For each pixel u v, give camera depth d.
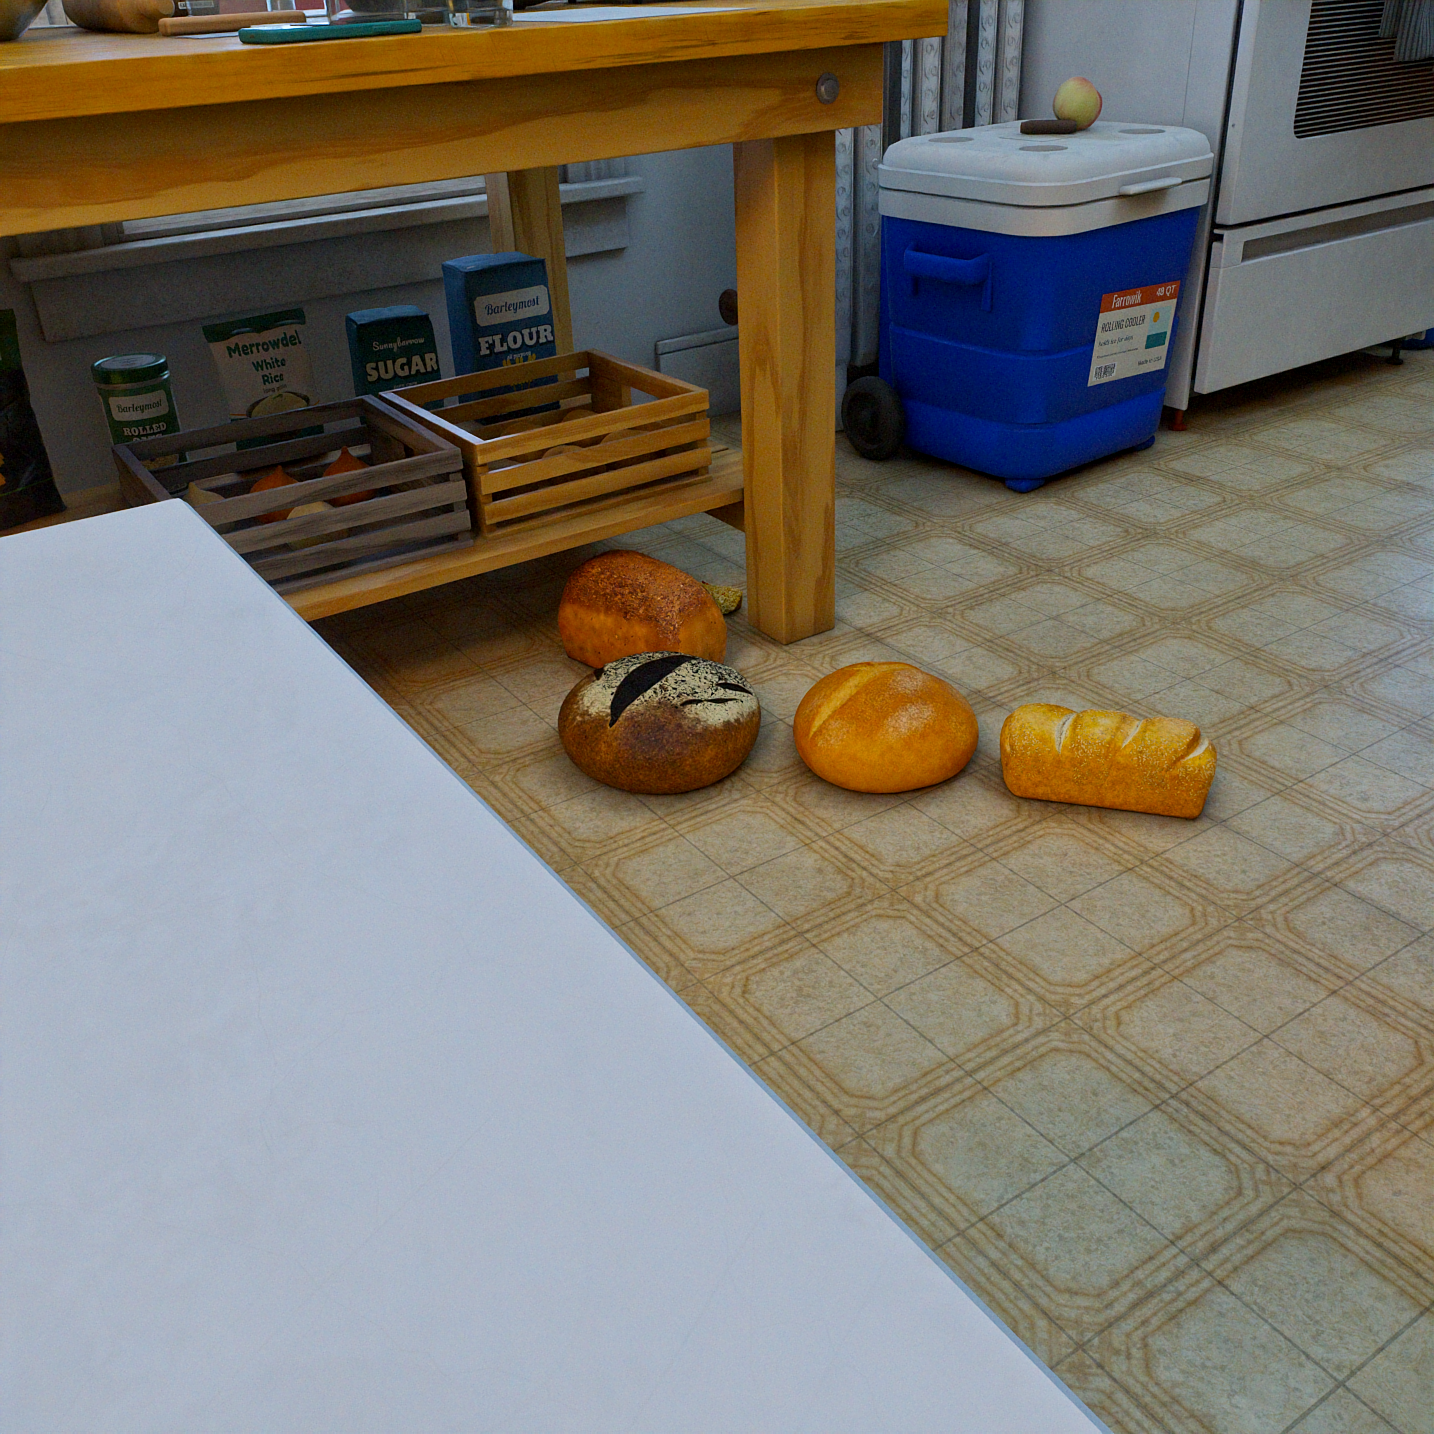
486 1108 0.126
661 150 1.449
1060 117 2.288
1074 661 1.803
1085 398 2.307
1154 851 1.426
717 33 1.380
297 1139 0.124
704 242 2.657
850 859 1.435
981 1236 1.013
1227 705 1.685
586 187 2.419
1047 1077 1.151
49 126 1.133
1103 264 2.193
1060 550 2.128
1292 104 2.330
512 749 1.663
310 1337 0.106
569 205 2.454
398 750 0.184
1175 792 1.455
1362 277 2.637
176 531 0.259
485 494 1.688
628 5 1.673
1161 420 2.666
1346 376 2.871
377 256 2.298
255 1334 0.106
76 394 2.137
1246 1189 1.041
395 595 1.623
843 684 1.568
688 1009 0.138
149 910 0.155
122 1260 0.113
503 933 0.148
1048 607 1.950
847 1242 0.111
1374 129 2.478
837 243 2.504
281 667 0.207
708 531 2.256
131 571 0.243
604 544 2.225
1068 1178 1.057
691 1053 0.131
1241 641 1.834
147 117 1.171
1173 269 2.315
